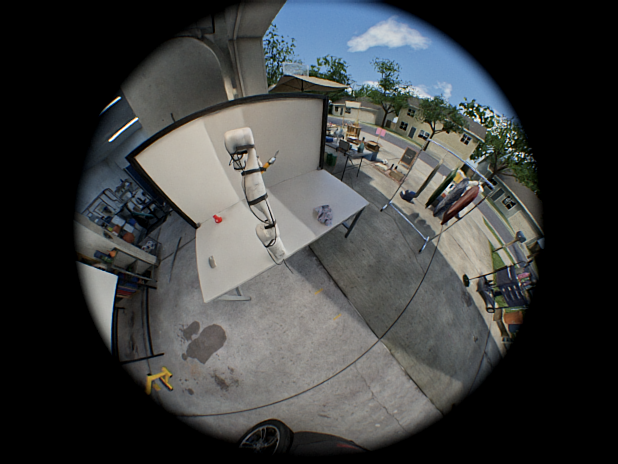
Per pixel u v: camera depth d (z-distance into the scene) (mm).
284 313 1095
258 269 692
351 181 2496
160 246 1428
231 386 435
